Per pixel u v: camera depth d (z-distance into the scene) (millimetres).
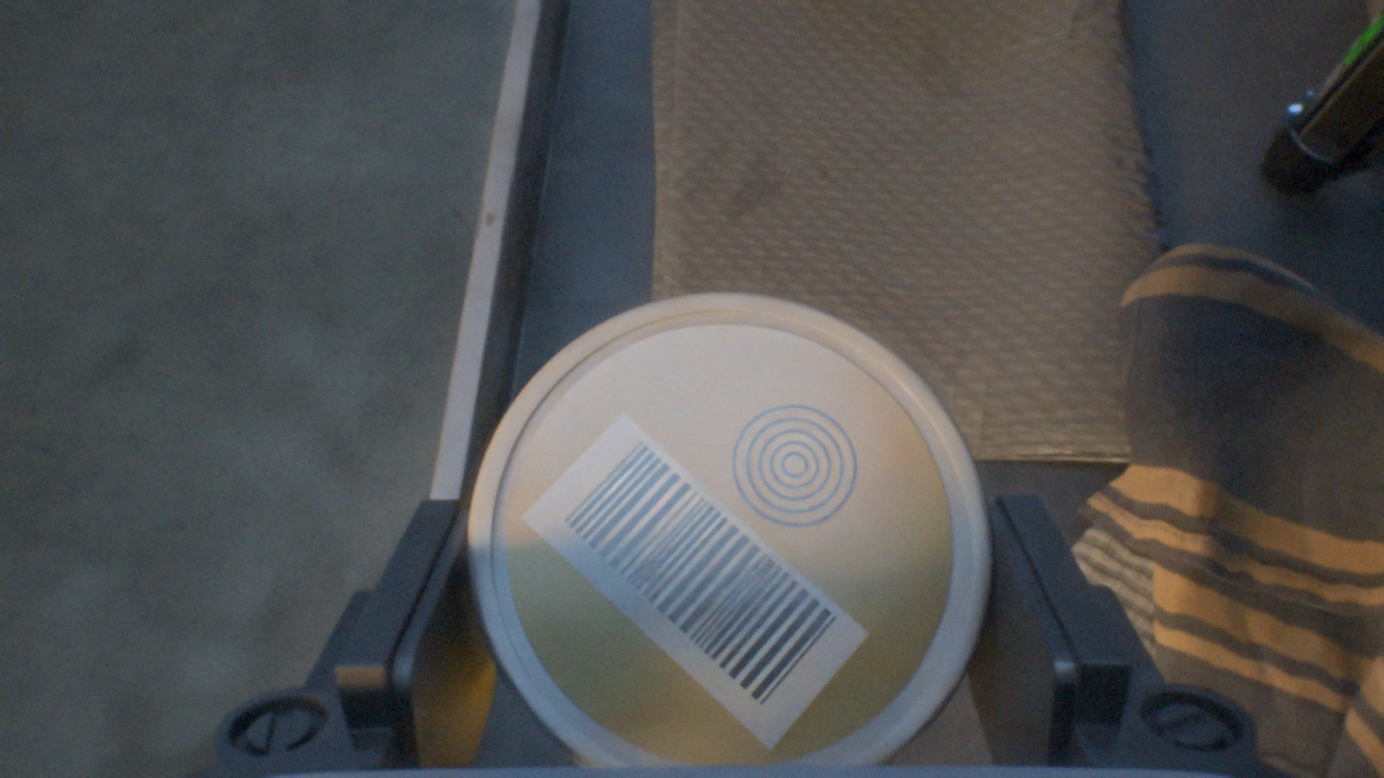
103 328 1287
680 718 139
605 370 150
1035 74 363
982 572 145
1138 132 357
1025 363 325
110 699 1144
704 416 149
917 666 142
